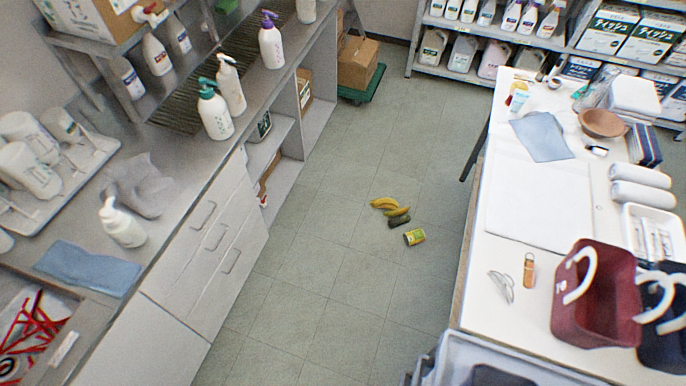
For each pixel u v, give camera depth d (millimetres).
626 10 2069
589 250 852
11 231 1057
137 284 985
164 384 1292
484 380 804
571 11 2430
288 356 1650
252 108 1384
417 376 1168
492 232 1135
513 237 1126
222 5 1752
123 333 994
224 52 1591
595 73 2403
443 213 2118
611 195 1228
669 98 2323
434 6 2399
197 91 1437
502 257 1095
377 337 1706
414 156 2371
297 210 2109
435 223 2077
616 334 875
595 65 2310
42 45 1134
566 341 931
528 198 1218
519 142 1377
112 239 1049
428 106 2658
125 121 1329
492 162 1315
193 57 1563
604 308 957
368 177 2262
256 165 1718
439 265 1926
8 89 1079
